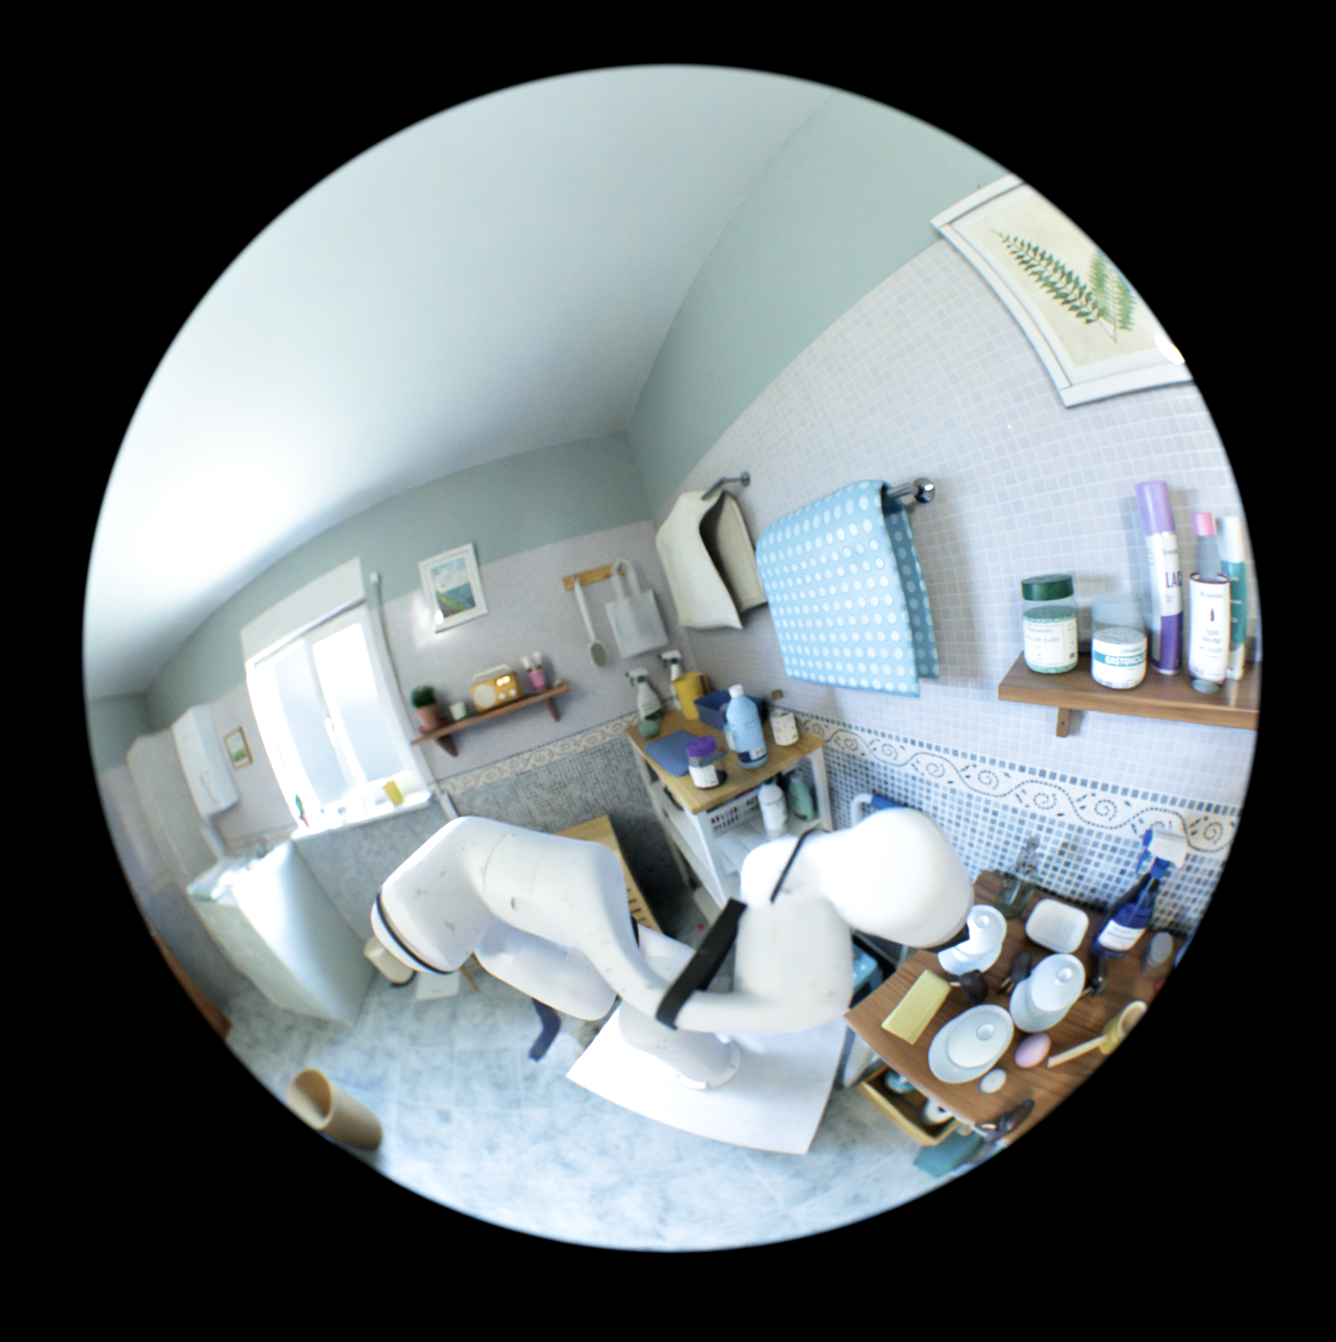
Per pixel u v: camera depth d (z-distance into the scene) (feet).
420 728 3.740
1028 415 0.614
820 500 1.708
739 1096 0.708
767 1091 0.701
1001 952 0.702
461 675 4.177
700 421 2.927
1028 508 0.823
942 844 0.392
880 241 0.585
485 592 4.250
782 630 2.363
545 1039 2.361
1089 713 0.711
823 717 2.770
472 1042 2.086
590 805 4.821
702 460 3.145
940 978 0.795
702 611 3.491
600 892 0.585
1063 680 0.677
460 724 3.648
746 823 3.411
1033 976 0.382
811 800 2.952
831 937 0.448
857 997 1.906
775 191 0.667
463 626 4.165
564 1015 2.819
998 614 1.146
